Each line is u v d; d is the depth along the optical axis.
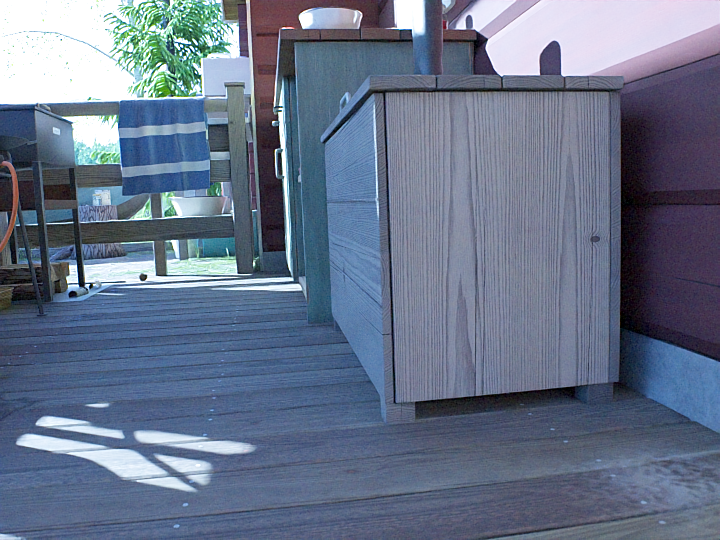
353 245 1.268
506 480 0.803
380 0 3.299
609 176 1.017
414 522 0.704
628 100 1.106
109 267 4.050
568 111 0.994
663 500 0.722
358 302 1.241
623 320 1.186
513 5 1.590
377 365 1.051
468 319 1.005
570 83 0.978
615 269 1.036
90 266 4.136
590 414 1.023
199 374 1.369
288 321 1.948
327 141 1.677
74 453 0.938
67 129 2.885
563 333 1.034
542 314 1.024
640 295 1.106
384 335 0.986
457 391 1.015
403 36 1.829
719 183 0.890
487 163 0.982
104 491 0.806
